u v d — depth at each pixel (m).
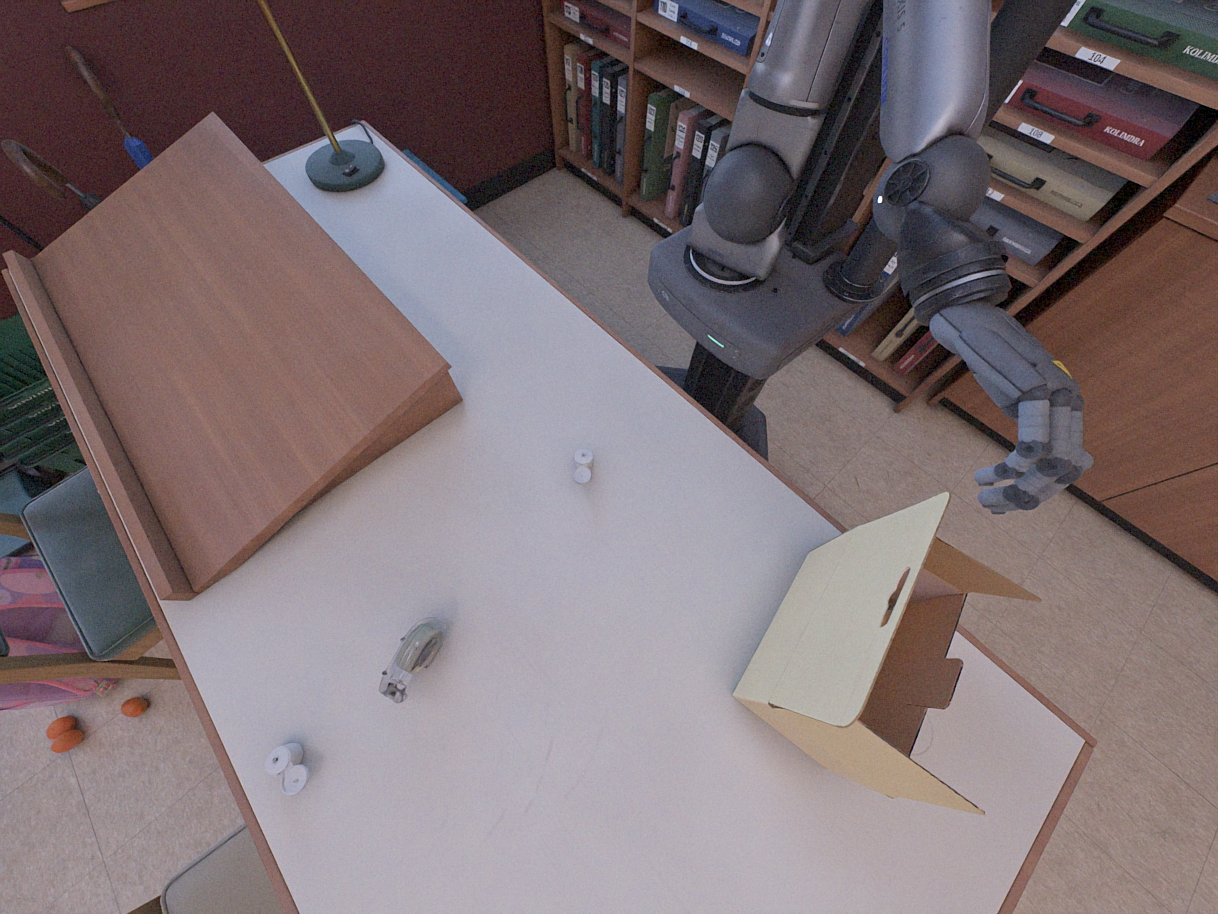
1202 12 0.775
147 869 1.044
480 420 0.715
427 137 1.745
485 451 0.691
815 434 1.577
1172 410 1.116
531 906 0.459
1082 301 1.117
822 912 0.458
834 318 0.654
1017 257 1.123
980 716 0.537
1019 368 0.292
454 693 0.544
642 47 1.529
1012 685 0.552
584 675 0.554
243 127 1.364
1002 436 1.539
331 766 0.510
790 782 0.507
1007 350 0.299
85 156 1.191
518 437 0.702
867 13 0.467
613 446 0.696
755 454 0.692
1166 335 1.042
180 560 0.601
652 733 0.527
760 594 0.599
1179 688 1.229
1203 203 0.910
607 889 0.465
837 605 0.427
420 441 0.698
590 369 0.762
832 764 0.456
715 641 0.572
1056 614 1.313
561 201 2.135
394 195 0.964
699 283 0.661
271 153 1.452
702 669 0.558
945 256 0.323
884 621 0.582
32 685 1.033
